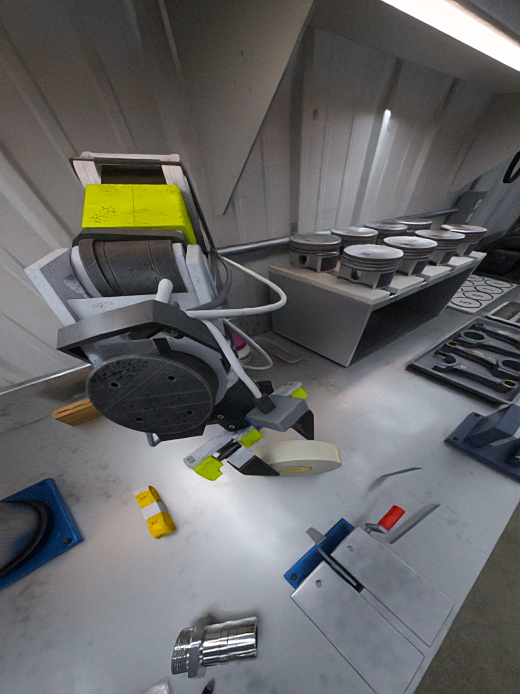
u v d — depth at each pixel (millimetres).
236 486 342
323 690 213
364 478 355
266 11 174
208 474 191
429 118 491
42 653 226
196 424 120
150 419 113
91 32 210
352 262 362
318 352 562
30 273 99
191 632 219
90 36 211
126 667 221
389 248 381
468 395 484
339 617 198
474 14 199
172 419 115
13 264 283
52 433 399
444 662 785
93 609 248
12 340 338
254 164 361
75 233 298
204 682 215
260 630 239
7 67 199
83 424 414
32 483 339
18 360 361
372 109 408
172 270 126
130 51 229
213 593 259
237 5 182
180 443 391
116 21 214
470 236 487
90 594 256
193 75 240
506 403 446
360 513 320
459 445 387
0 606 248
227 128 256
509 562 984
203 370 123
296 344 601
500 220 1168
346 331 450
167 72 242
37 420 418
